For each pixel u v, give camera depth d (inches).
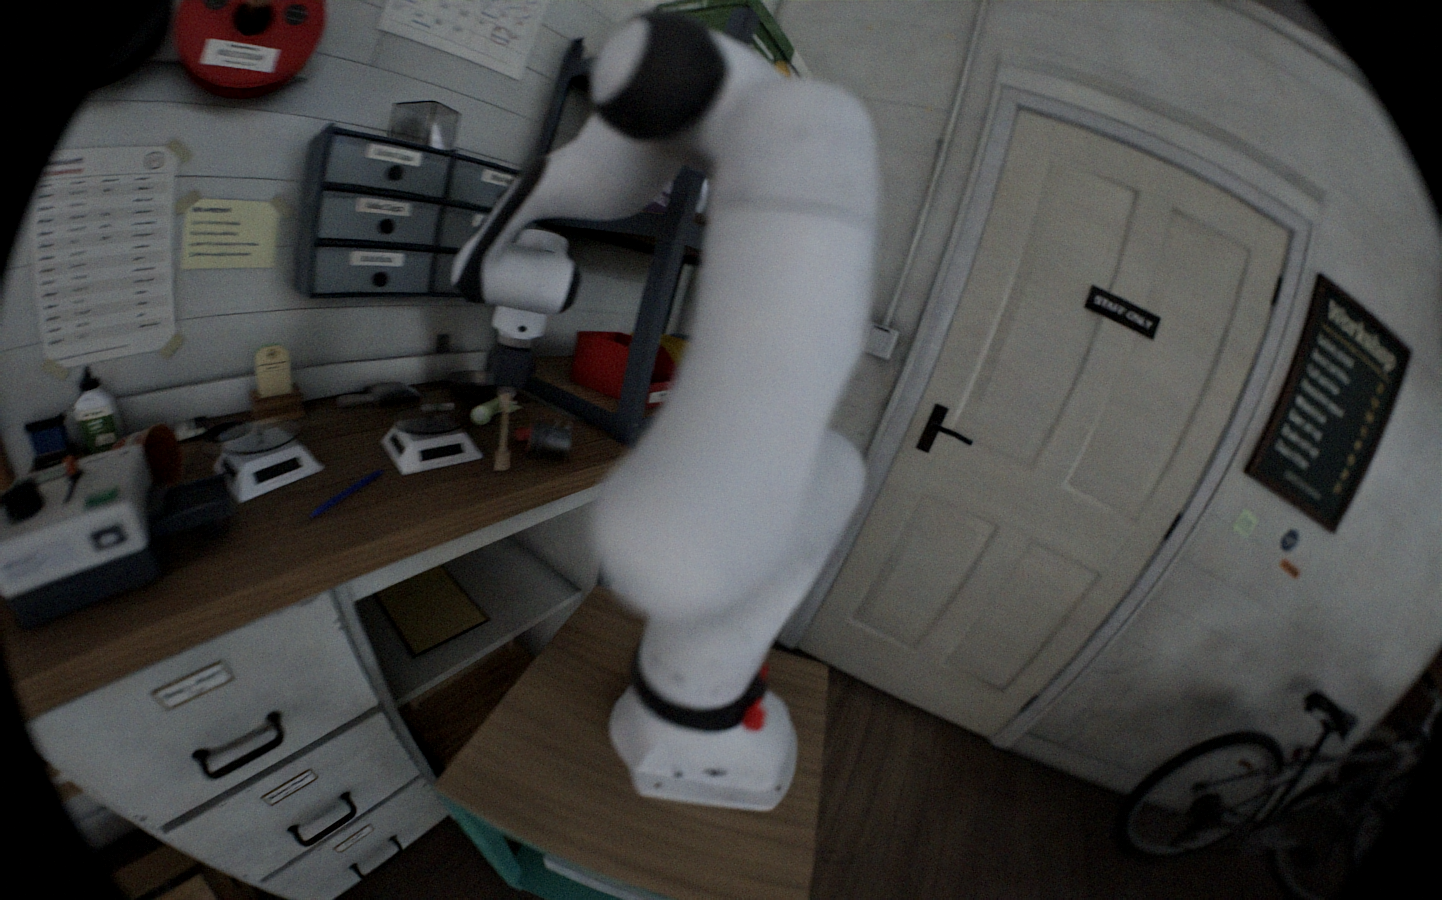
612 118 8.54
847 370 9.14
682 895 10.15
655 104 7.81
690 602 7.71
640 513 7.57
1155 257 27.63
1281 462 23.94
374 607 23.16
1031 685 44.72
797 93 7.00
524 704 15.82
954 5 26.93
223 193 10.34
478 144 22.38
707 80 7.24
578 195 14.21
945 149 34.20
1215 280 24.70
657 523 7.43
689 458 7.97
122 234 6.21
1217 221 22.47
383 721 16.00
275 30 6.25
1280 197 16.68
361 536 12.84
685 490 7.58
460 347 30.44
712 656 11.85
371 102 14.56
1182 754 27.11
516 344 24.67
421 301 25.52
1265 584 26.63
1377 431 15.18
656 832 12.29
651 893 10.61
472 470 19.58
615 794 13.35
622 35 6.89
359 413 20.98
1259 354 23.55
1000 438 41.16
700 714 12.92
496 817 10.87
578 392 30.52
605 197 14.35
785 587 12.61
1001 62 27.47
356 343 22.43
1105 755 40.31
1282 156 14.86
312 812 11.88
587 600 23.11
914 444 45.83
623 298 44.80
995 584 44.81
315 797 12.11
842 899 27.16
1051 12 22.22
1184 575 32.62
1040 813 36.97
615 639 21.10
